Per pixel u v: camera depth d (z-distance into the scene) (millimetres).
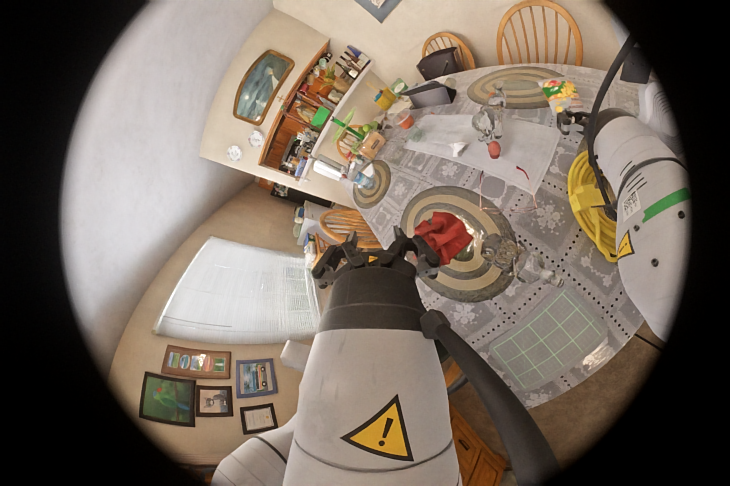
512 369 89
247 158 930
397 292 64
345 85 903
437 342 296
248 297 768
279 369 463
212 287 571
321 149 1319
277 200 2685
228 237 1101
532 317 115
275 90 713
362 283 69
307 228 1805
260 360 433
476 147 304
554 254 119
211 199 1026
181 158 373
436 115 456
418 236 154
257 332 589
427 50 478
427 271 111
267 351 529
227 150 746
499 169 245
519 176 202
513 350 112
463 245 291
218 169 1005
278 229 1912
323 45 620
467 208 305
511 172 219
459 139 355
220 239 958
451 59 387
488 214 257
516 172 208
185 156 410
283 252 1565
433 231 350
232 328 474
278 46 444
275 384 347
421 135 506
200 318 331
